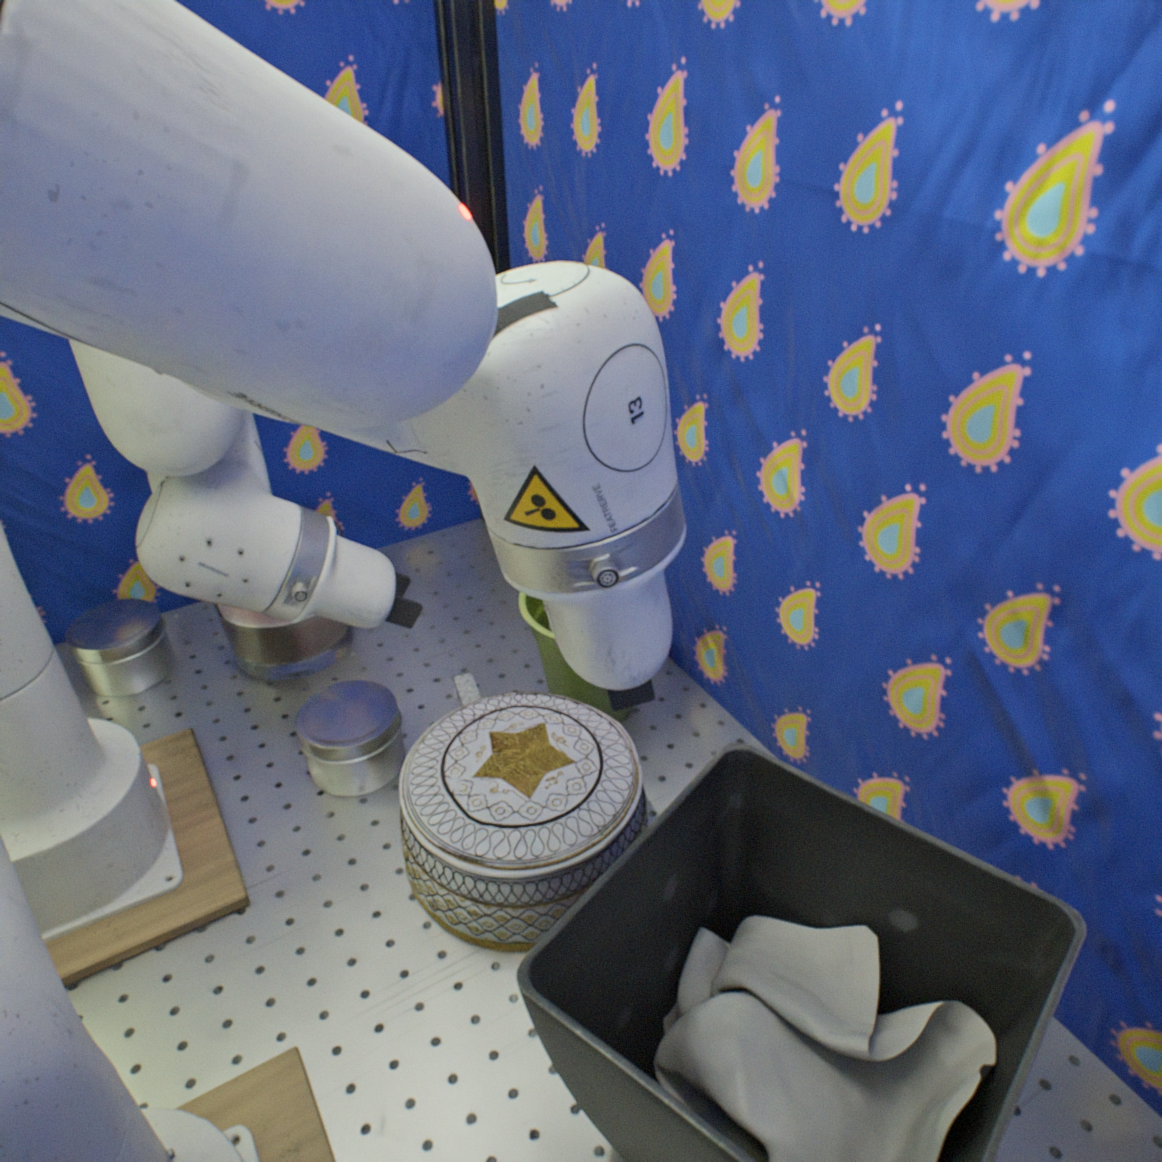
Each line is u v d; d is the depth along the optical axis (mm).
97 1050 303
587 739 617
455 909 567
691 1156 352
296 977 561
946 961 457
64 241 174
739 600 687
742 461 630
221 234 189
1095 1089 498
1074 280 387
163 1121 410
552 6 661
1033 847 505
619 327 289
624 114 626
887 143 447
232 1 671
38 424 744
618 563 322
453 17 719
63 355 728
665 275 642
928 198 437
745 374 598
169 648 807
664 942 486
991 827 529
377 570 610
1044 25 365
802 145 495
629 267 678
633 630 343
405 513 972
